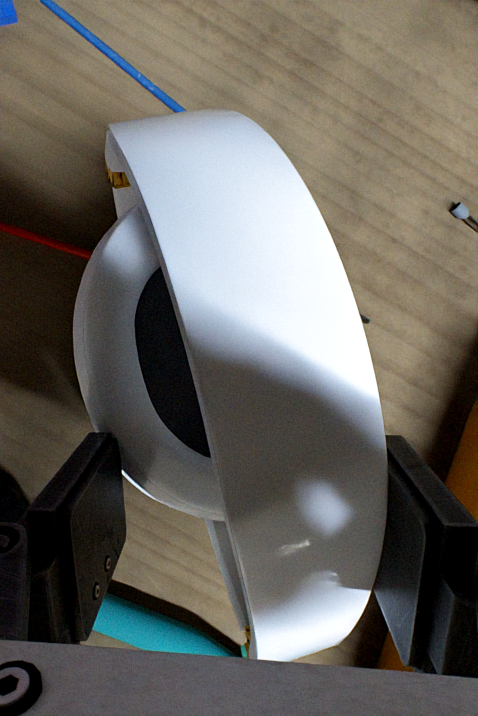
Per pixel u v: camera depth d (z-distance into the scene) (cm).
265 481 8.5
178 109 20.2
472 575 7.2
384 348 20.9
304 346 8.6
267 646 10.4
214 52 20.9
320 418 8.6
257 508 8.6
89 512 9.4
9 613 6.2
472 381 21.3
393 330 21.0
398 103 21.9
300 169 21.0
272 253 8.9
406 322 21.1
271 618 9.8
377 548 9.5
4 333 19.0
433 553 7.4
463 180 22.0
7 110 19.6
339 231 21.1
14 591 6.6
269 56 21.2
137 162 9.9
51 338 19.2
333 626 10.7
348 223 21.1
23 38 19.9
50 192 19.6
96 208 19.8
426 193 21.7
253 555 8.9
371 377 8.7
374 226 21.3
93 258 12.2
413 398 20.9
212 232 8.9
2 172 19.4
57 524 8.3
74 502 8.6
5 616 6.1
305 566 9.3
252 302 8.6
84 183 19.8
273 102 21.1
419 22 22.3
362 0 22.0
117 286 11.7
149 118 12.1
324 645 11.6
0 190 19.3
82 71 20.1
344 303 8.8
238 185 9.5
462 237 21.8
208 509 11.7
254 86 21.0
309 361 8.6
